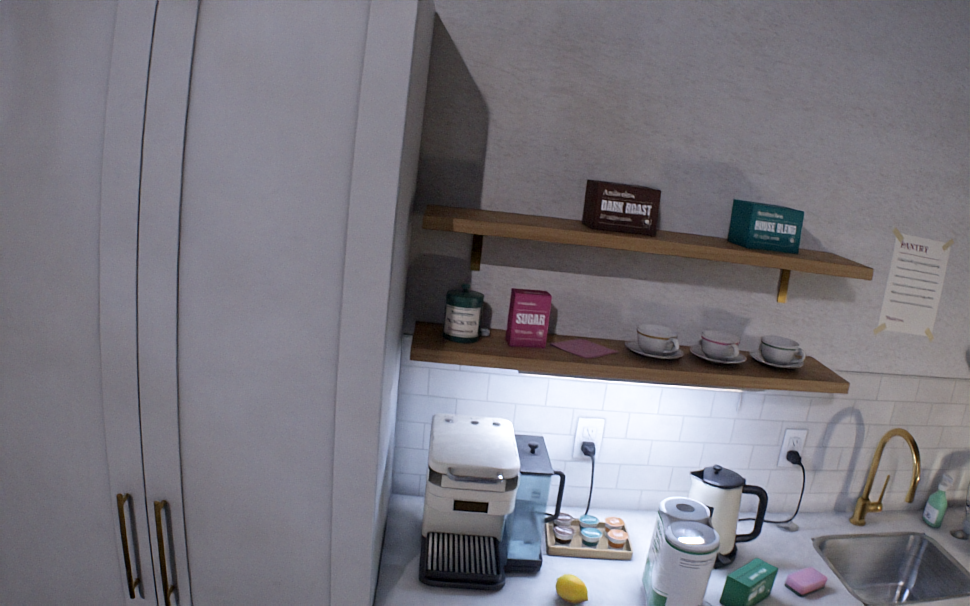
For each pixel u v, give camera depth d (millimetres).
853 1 1729
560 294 1863
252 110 1144
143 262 1179
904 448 2007
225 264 1196
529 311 1716
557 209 1818
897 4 1733
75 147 1137
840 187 1837
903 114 1800
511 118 1765
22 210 1154
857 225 1862
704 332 1807
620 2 1714
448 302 1709
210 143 1151
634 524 1913
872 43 1755
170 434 1247
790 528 1914
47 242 1169
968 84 1787
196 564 1316
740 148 1804
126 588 1317
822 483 2013
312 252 1199
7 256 1170
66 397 1232
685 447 1959
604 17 1721
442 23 1708
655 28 1731
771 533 1897
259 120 1148
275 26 1116
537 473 1583
